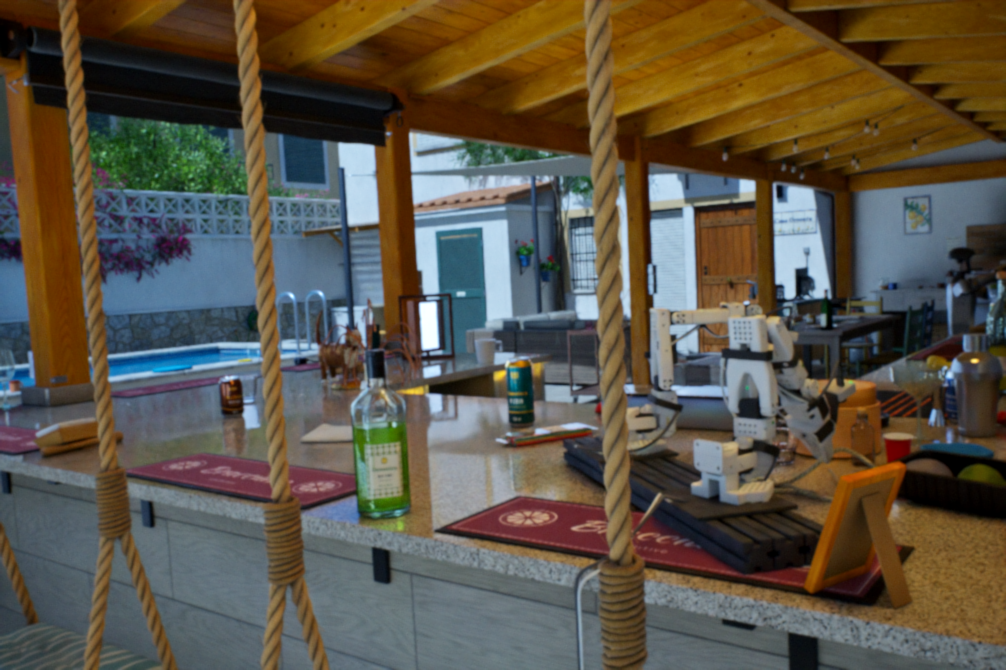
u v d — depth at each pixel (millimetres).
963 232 10090
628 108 5582
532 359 3896
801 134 7372
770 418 1244
